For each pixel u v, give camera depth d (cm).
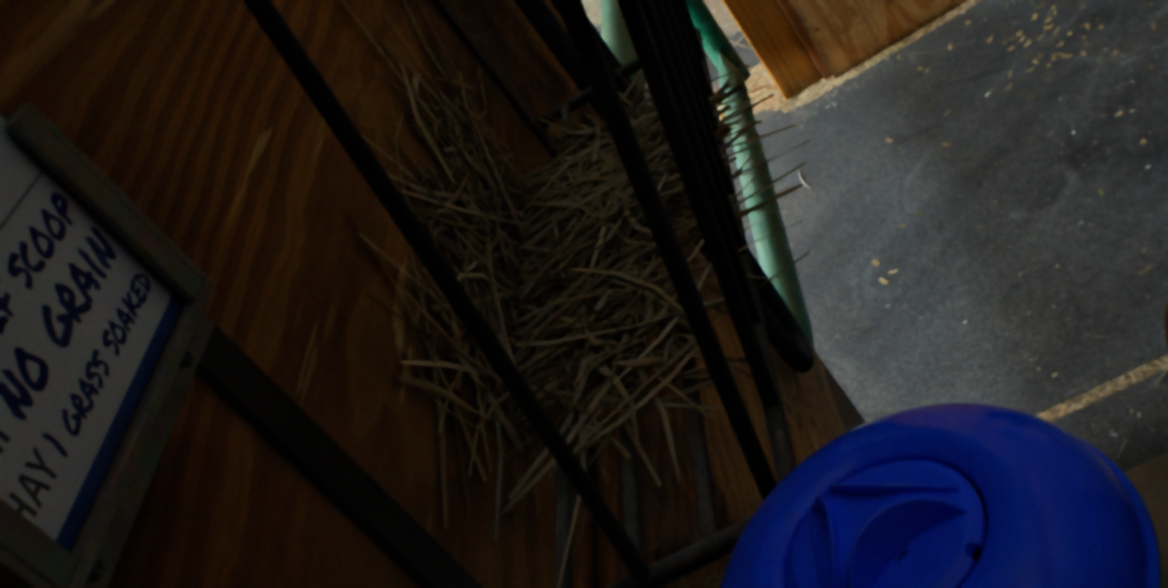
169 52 57.8
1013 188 206.1
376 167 44.4
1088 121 207.5
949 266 201.2
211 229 53.5
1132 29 218.8
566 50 112.3
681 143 51.2
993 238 200.0
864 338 200.5
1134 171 192.4
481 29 100.5
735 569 37.6
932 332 192.3
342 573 49.6
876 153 237.2
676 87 57.1
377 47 79.2
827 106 260.8
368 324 61.3
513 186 89.9
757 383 57.9
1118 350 168.8
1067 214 194.1
